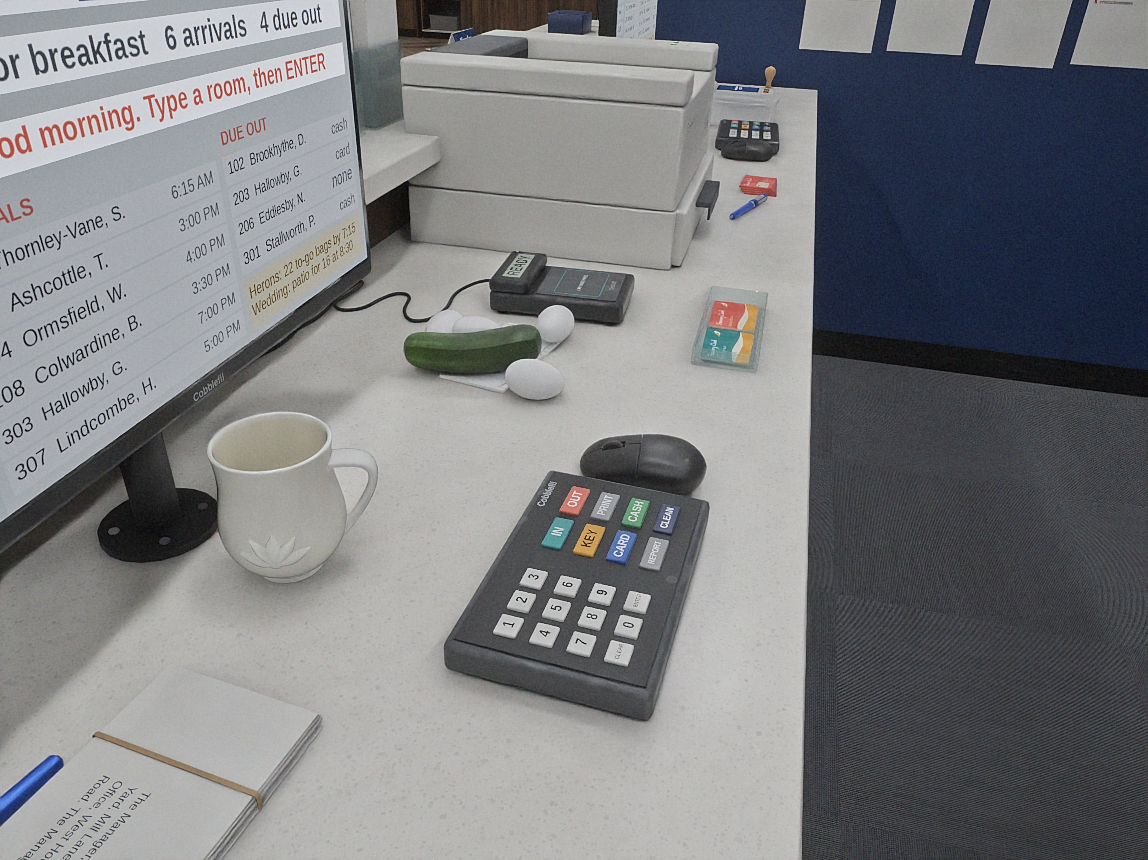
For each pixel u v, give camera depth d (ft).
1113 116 8.371
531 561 2.036
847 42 8.606
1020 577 6.839
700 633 1.983
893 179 9.137
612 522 2.178
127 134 1.605
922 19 8.354
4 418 1.439
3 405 1.433
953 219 9.189
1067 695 5.787
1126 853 4.799
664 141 3.758
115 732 1.641
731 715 1.780
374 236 4.237
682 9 8.824
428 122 3.973
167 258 1.769
